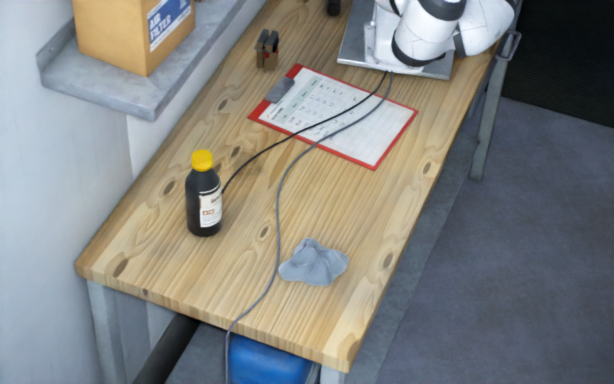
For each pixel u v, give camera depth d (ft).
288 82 8.544
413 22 7.493
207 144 8.106
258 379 8.515
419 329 10.603
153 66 6.133
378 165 8.010
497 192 11.918
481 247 11.361
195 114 8.326
